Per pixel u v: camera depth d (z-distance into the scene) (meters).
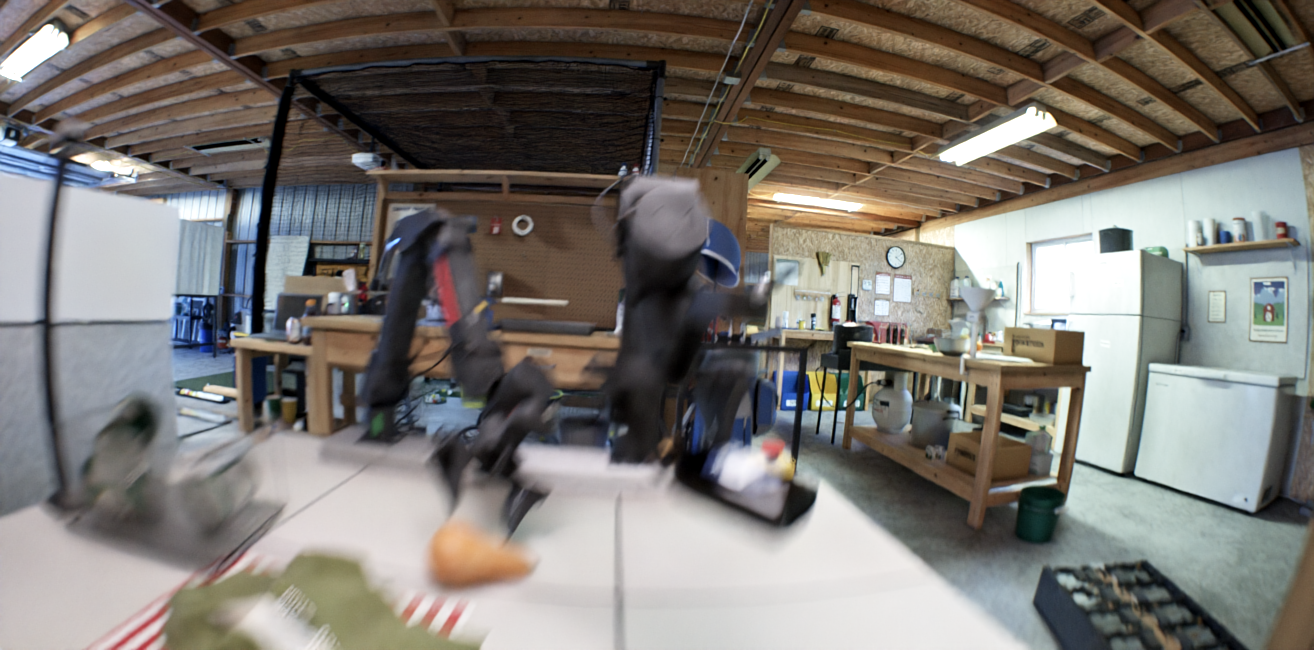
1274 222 1.726
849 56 2.662
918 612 0.430
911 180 4.963
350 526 0.524
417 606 0.394
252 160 4.600
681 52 2.984
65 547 0.222
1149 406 2.455
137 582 0.253
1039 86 2.450
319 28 2.322
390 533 0.532
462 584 0.452
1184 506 1.874
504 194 2.348
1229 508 1.651
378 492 0.650
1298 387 1.499
